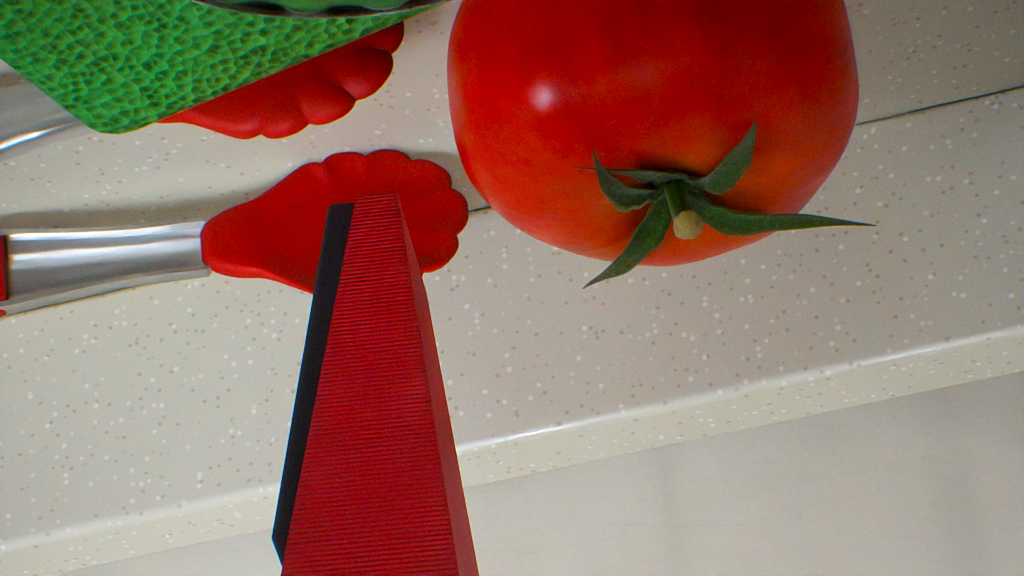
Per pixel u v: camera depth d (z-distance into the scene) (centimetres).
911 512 49.0
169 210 49.7
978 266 47.7
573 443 48.7
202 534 50.2
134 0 37.3
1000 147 48.7
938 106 49.5
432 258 47.6
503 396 48.8
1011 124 48.9
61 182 48.5
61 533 49.6
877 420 50.0
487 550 50.6
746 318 48.3
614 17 40.3
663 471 50.5
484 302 49.7
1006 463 49.0
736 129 41.1
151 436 50.1
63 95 39.1
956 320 47.4
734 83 40.6
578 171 41.4
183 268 47.7
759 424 48.9
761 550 49.3
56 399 50.9
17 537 49.8
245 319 50.7
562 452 48.9
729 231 42.9
